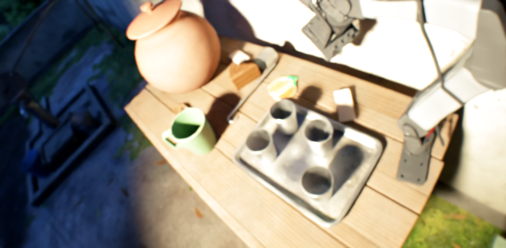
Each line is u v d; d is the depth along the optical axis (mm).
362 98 690
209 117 913
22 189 2415
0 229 2098
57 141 2356
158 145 926
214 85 1020
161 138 944
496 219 672
